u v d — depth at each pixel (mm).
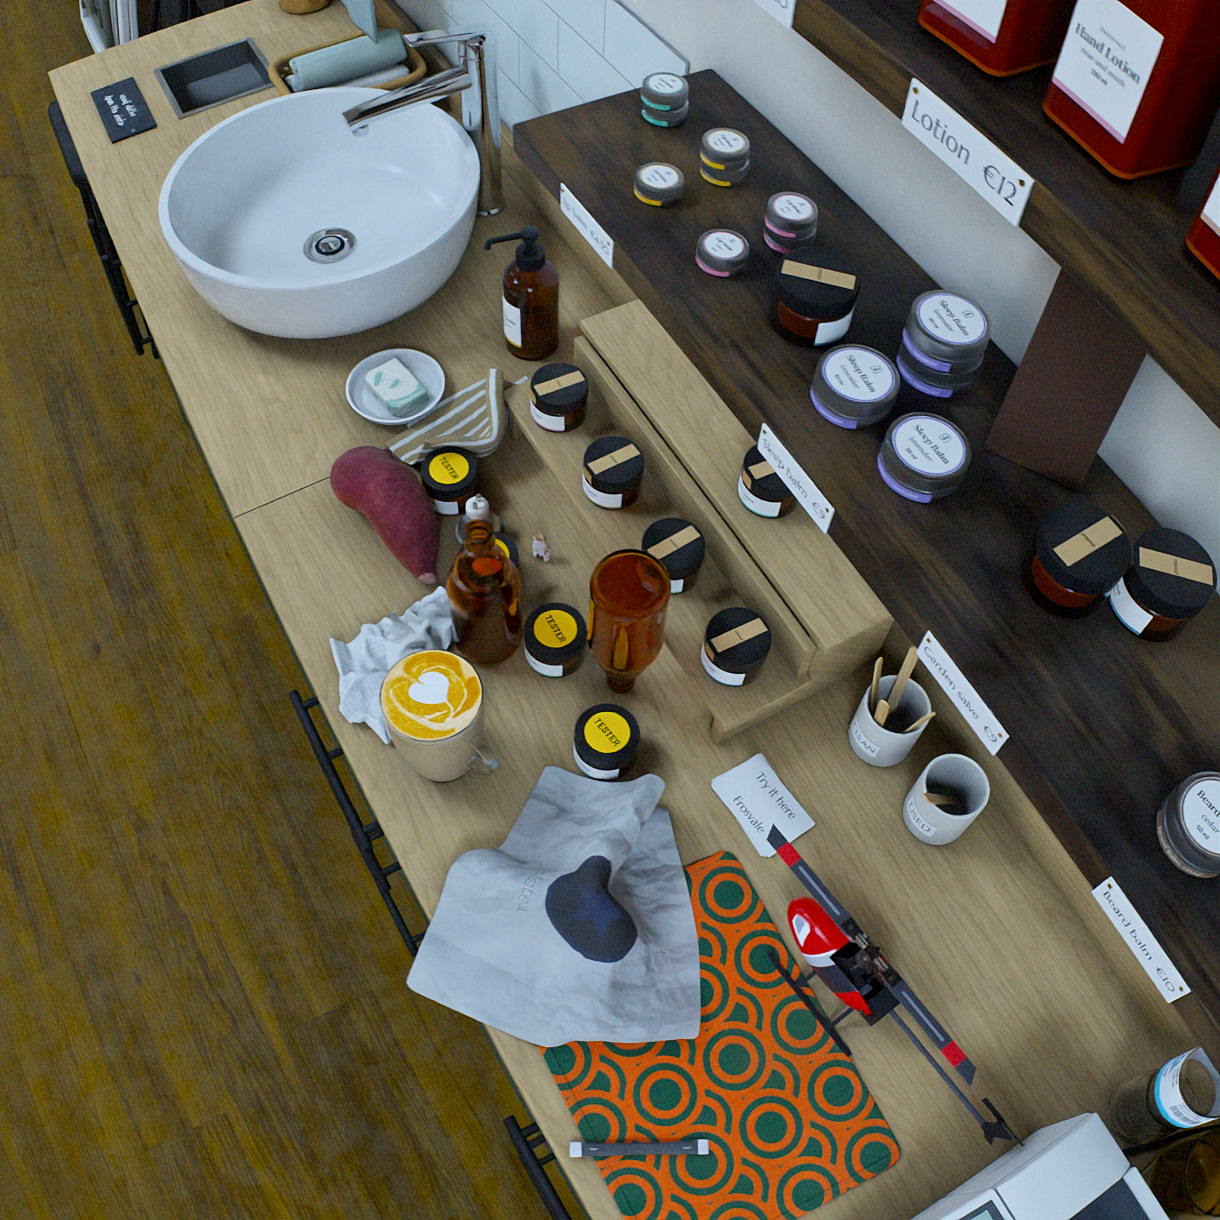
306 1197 1652
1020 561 713
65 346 2529
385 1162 1687
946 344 739
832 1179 881
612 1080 921
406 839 1027
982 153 468
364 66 1501
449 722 954
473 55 1239
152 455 2368
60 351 2520
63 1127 1680
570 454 1173
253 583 2213
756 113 942
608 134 919
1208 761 644
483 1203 1661
